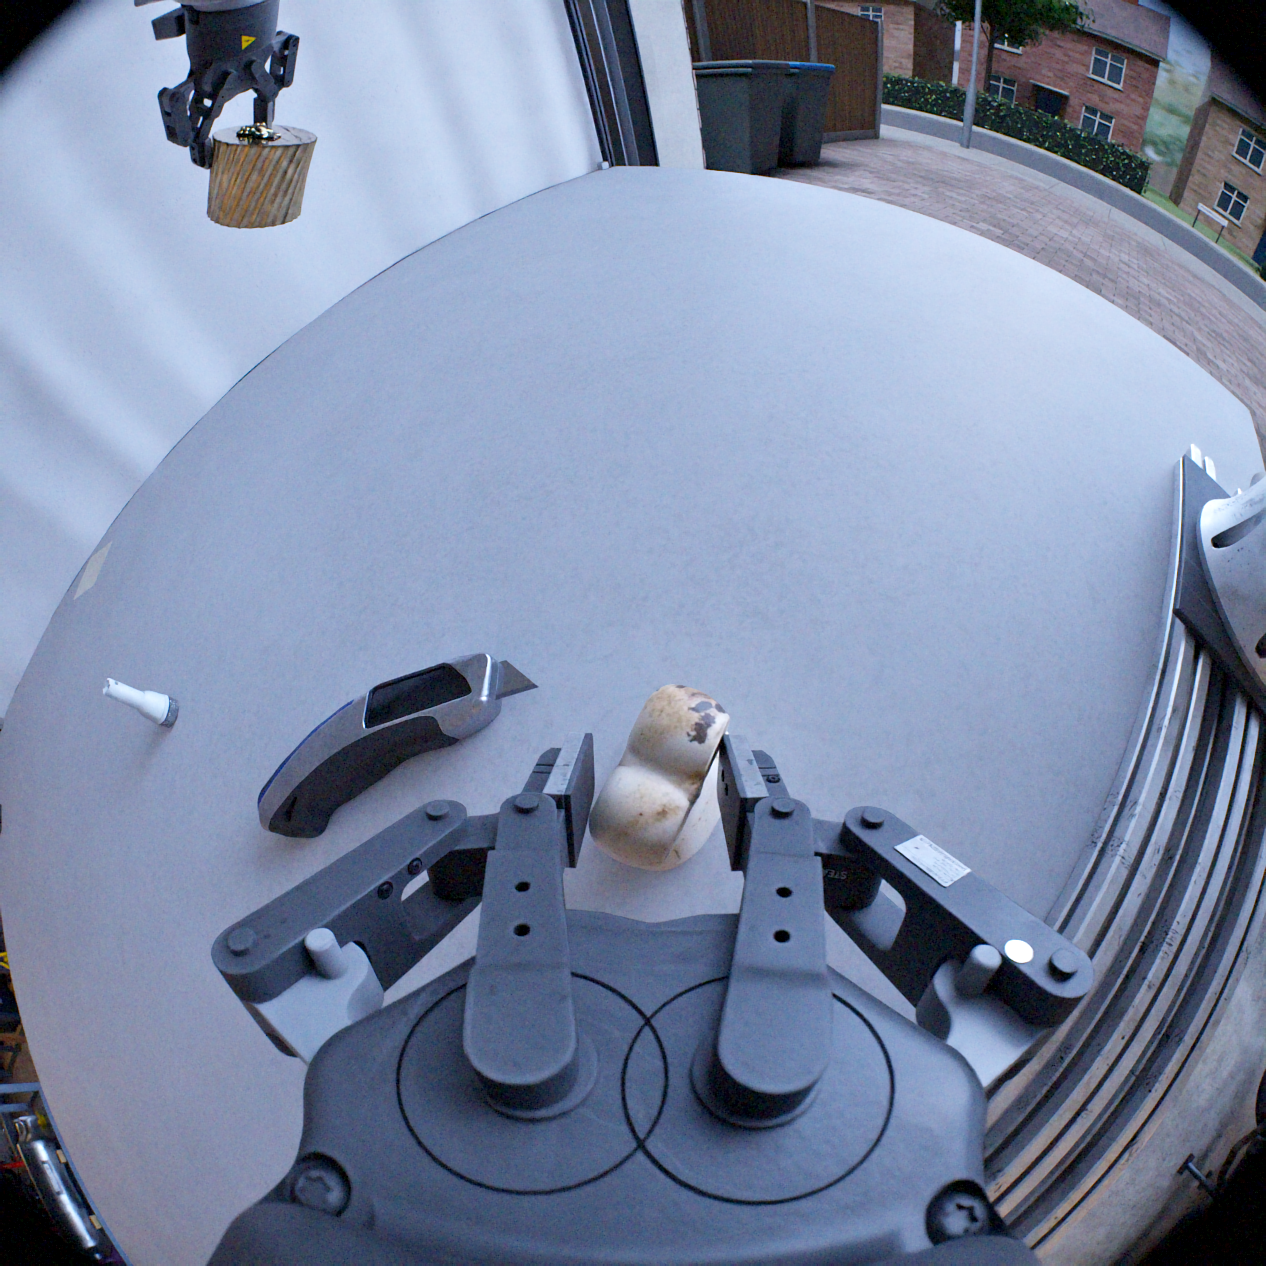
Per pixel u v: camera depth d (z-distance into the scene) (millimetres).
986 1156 77
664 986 50
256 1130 129
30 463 337
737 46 1995
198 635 313
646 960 55
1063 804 153
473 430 336
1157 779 119
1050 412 250
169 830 236
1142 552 190
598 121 634
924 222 430
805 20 1876
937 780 176
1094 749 158
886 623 213
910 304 330
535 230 563
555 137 631
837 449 265
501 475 306
